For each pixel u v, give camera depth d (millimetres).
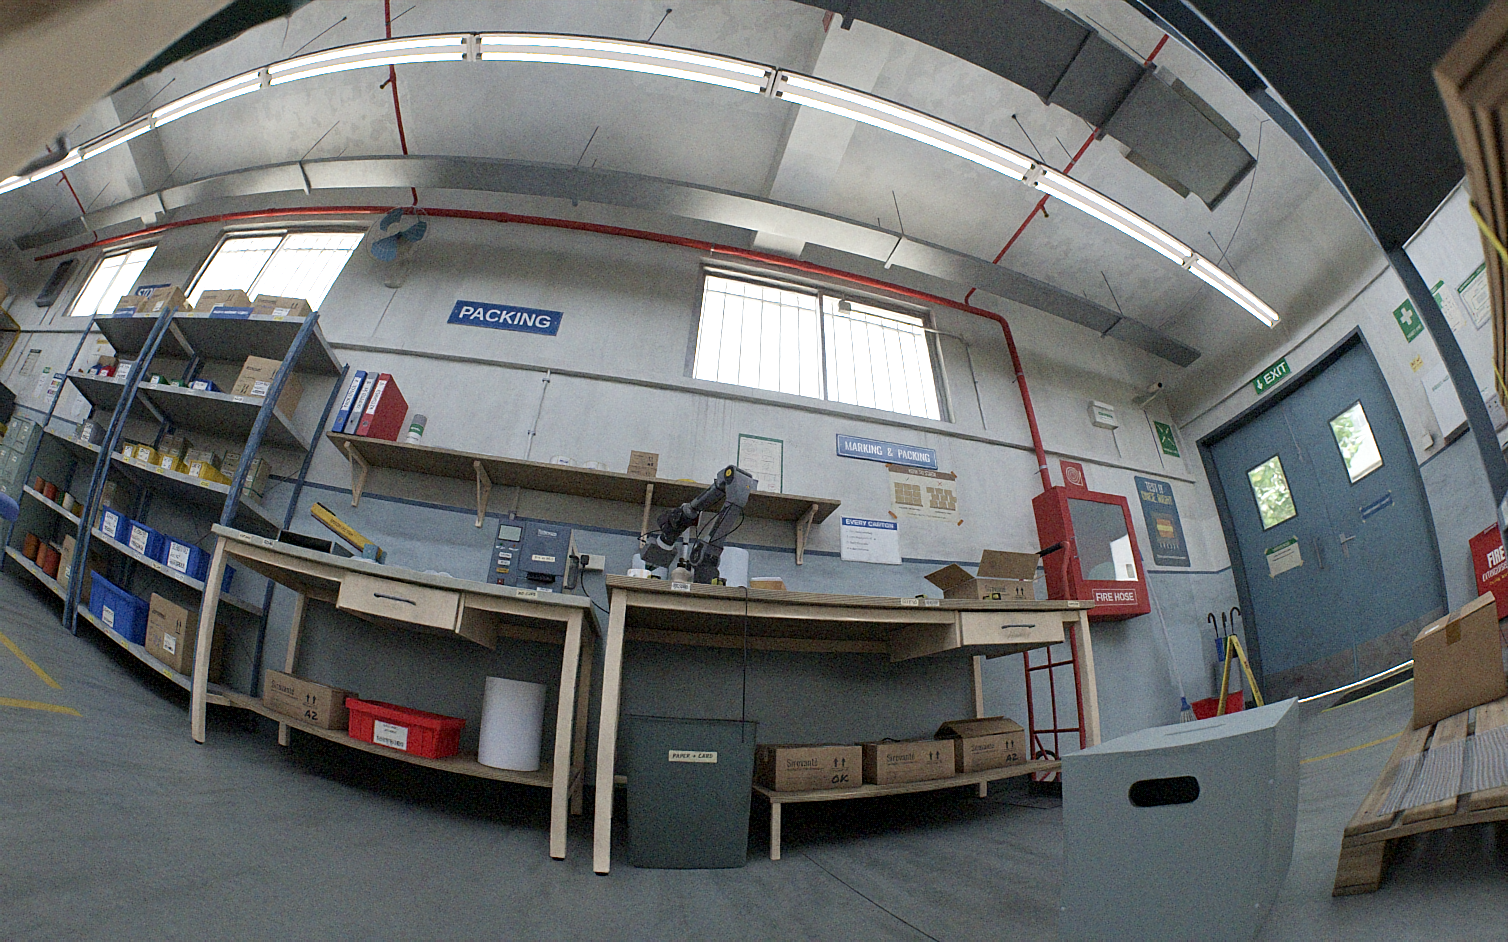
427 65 2024
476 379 2321
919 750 1605
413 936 459
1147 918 442
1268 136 2005
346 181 2178
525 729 1436
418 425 1993
